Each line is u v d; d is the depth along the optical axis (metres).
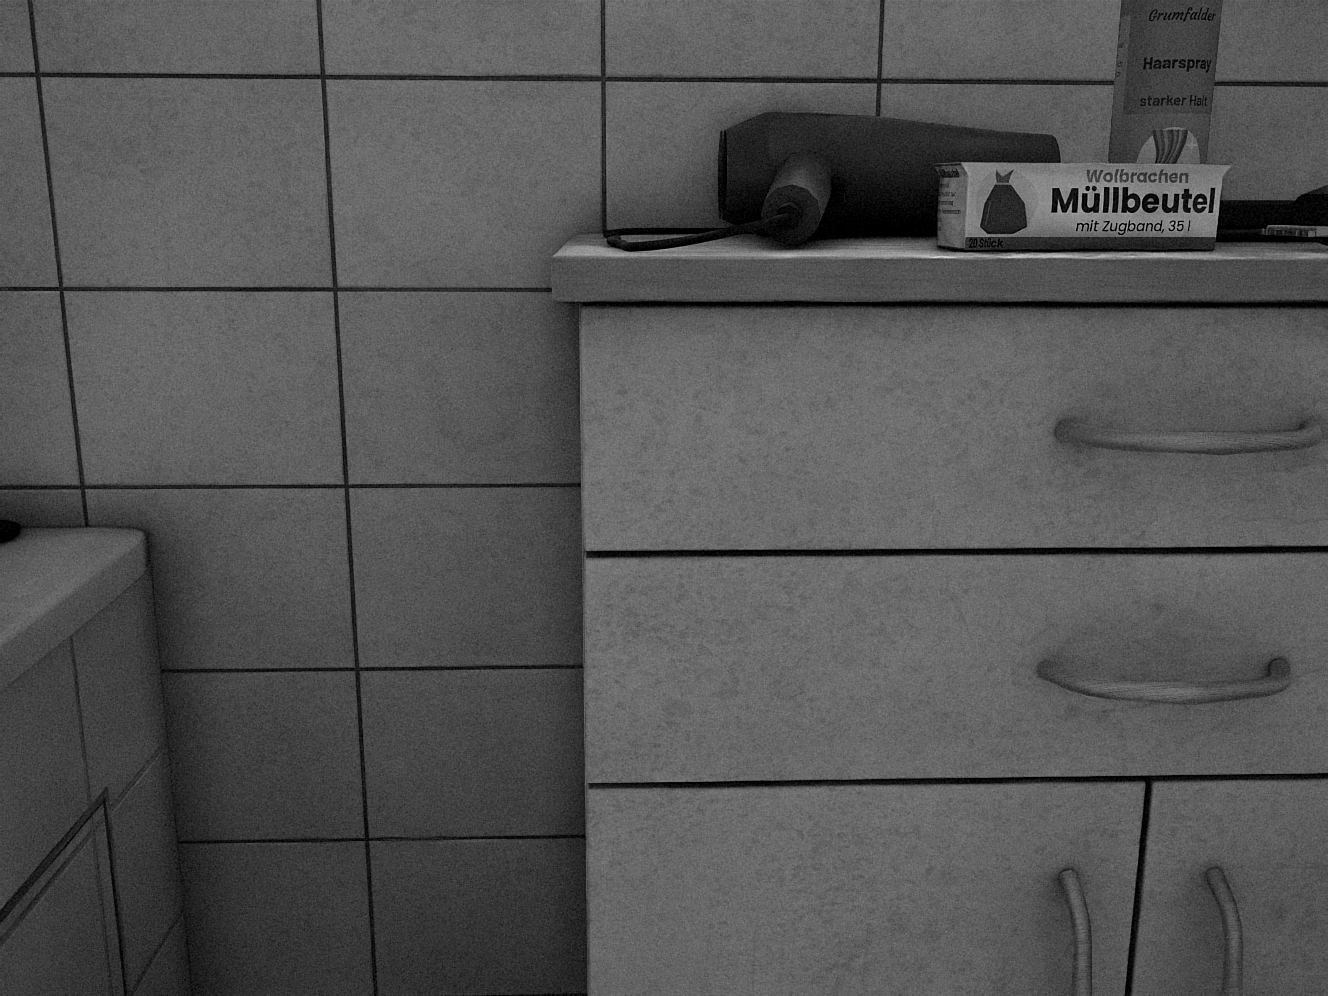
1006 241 0.664
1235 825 0.699
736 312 0.622
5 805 0.744
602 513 0.643
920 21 0.906
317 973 1.069
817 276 0.607
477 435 0.965
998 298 0.613
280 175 0.914
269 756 1.021
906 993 0.717
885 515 0.649
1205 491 0.653
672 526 0.646
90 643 0.865
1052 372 0.635
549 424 0.965
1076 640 0.670
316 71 0.899
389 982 1.074
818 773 0.682
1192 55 0.710
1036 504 0.651
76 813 0.841
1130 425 0.643
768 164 0.824
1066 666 0.673
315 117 0.906
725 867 0.693
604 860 0.690
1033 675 0.673
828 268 0.606
